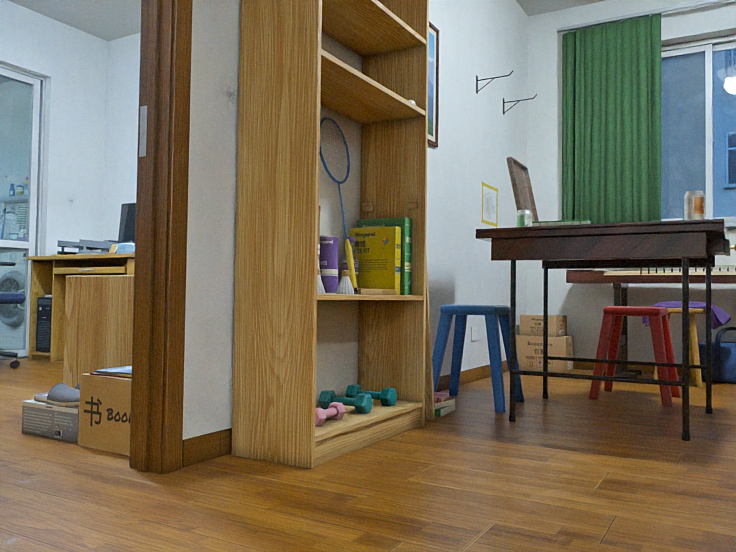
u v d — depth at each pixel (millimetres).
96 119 5331
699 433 2417
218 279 1973
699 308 3710
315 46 1890
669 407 2994
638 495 1640
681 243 2258
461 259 3674
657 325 3100
